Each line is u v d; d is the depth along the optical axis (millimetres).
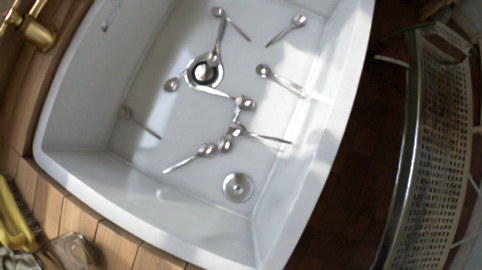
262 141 504
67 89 312
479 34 1116
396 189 1054
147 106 509
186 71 514
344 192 1155
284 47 521
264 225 370
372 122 1186
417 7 1264
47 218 252
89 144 435
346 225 1140
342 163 1167
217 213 450
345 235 1135
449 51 1239
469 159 707
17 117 265
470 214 1132
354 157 1170
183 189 494
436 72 770
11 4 205
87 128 410
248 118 508
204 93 512
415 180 707
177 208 382
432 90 805
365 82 1204
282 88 513
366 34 297
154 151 501
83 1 281
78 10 280
